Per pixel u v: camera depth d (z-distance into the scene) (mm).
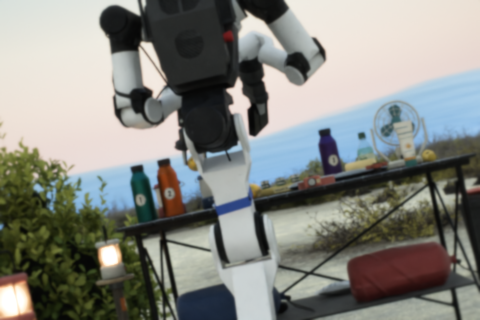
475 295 4511
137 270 4415
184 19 2553
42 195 4447
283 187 3465
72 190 4519
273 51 2892
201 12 2546
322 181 2943
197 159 2727
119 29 2674
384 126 3410
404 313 4449
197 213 2912
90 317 4250
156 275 3077
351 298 3203
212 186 2737
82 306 4000
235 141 2676
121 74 2719
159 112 2756
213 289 3061
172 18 2555
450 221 3334
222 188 2735
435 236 8124
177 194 3233
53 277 4127
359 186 2934
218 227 2762
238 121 2662
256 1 2633
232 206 2736
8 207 4275
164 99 2852
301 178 24615
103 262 3407
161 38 2569
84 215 4354
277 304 3044
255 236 2729
